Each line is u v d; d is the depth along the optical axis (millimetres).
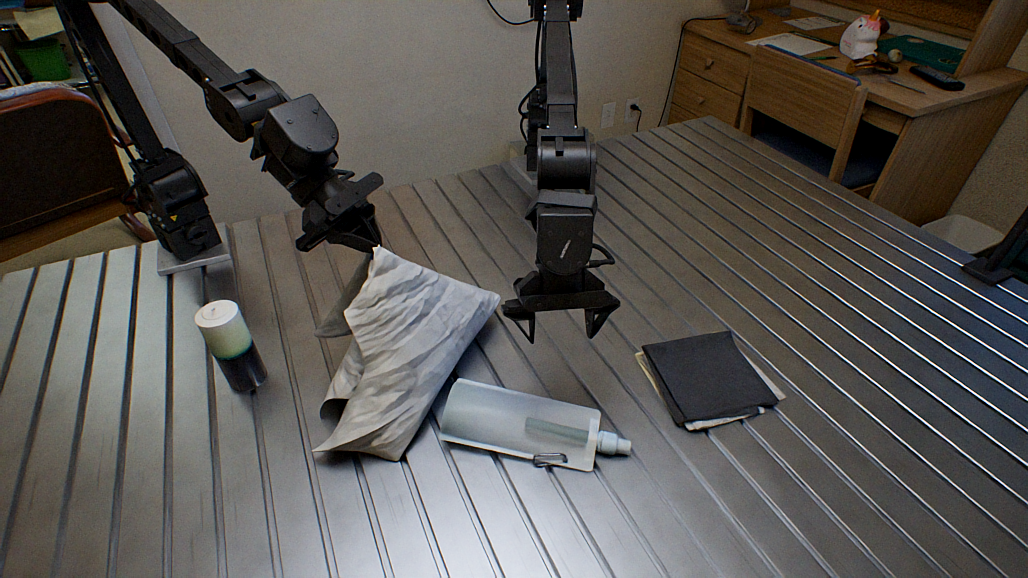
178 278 1072
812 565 657
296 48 1770
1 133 1593
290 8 1698
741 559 662
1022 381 870
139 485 740
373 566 657
